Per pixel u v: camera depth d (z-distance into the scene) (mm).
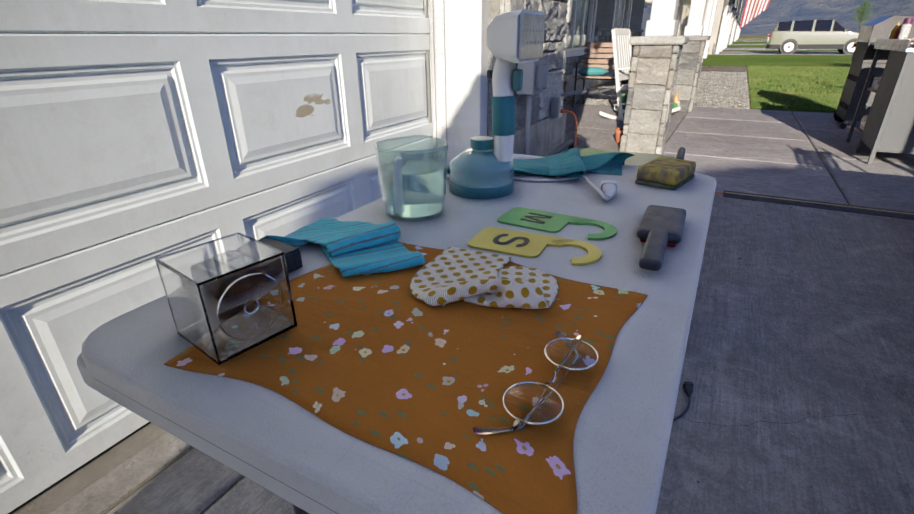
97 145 1097
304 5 1545
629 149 4283
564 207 753
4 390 1032
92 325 1163
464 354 405
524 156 1078
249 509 1103
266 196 1543
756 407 1388
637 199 786
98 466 1219
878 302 1922
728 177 3633
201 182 1345
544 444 314
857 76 5200
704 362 1582
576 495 279
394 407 347
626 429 326
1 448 1053
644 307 473
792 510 1087
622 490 283
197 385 373
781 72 13391
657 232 594
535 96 2539
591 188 845
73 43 1019
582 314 461
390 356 403
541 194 816
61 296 1103
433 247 614
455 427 329
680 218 645
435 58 2206
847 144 4670
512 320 453
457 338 427
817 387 1464
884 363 1567
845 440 1272
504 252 593
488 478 290
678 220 638
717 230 2649
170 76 1221
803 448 1249
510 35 670
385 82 1962
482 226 681
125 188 1171
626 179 896
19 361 1045
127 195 1186
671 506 1099
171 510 1103
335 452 311
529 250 595
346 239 589
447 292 471
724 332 1740
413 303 484
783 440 1274
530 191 833
